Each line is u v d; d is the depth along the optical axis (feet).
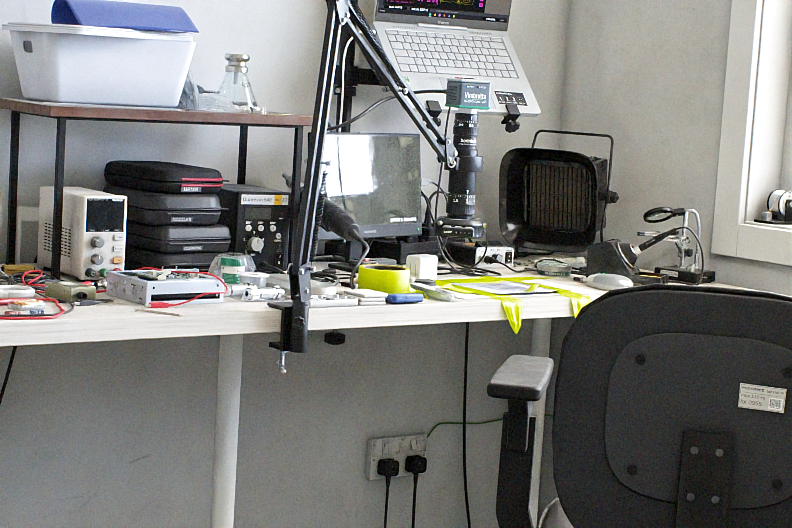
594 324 7.916
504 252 11.433
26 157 10.151
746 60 11.186
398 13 11.153
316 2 11.243
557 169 11.755
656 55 11.899
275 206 10.223
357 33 9.024
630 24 12.090
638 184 12.060
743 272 11.320
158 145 10.673
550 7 12.470
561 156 11.575
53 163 10.260
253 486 11.433
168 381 10.933
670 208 11.246
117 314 8.398
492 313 9.750
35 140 10.171
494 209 12.394
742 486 7.885
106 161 10.470
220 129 10.927
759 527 7.933
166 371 10.915
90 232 9.391
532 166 11.830
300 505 11.686
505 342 12.622
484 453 12.637
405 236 11.286
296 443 11.600
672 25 11.774
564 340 8.060
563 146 12.656
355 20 9.032
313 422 11.663
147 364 10.825
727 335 7.769
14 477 10.369
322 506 11.800
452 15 11.372
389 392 12.027
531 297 10.005
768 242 11.074
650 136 11.959
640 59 12.020
